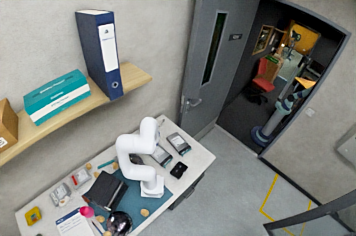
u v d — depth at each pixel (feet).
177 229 4.720
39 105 1.233
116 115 3.147
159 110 4.353
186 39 3.343
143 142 1.890
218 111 7.387
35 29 1.084
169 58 3.349
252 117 9.539
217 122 8.753
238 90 10.172
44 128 1.317
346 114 3.393
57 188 2.416
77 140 2.616
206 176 6.372
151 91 3.594
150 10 2.177
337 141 3.960
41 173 2.174
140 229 2.351
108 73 1.491
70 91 1.504
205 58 3.595
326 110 3.923
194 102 4.658
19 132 1.196
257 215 5.285
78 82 1.536
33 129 1.273
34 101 1.191
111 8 1.689
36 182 2.133
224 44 3.860
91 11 1.249
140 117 3.862
